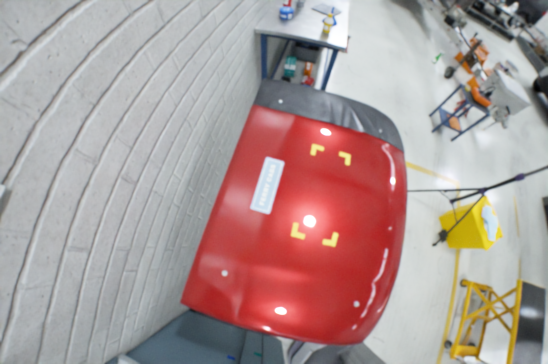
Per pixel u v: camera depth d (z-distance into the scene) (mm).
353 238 696
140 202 577
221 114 1062
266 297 643
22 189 202
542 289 722
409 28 2818
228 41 827
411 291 1350
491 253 1423
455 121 1749
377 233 710
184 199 901
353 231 704
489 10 5060
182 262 1026
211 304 643
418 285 1365
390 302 1327
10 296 175
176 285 992
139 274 624
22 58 151
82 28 222
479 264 1392
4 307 163
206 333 972
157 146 600
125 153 462
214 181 1262
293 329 613
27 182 210
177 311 1060
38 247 238
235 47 927
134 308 601
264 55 1290
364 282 656
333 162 797
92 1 213
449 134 1926
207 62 728
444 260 1430
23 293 200
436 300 1304
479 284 1228
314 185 761
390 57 2361
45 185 247
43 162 236
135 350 570
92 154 352
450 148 1855
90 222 378
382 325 1261
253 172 780
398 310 1299
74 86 258
